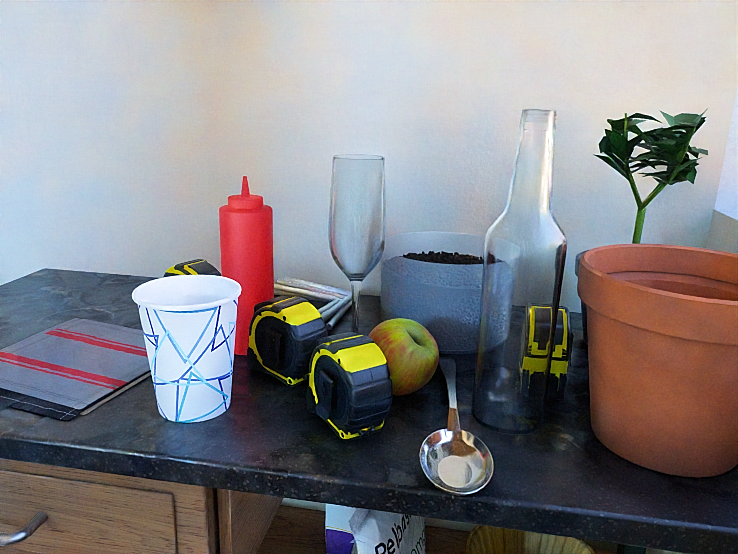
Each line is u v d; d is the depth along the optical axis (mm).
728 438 455
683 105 742
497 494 443
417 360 555
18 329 713
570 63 750
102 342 673
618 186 780
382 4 769
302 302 600
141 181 891
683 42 723
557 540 874
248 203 624
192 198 885
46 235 943
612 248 547
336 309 776
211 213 886
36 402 547
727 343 409
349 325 757
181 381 509
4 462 536
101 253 936
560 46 747
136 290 517
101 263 940
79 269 950
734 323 405
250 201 624
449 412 515
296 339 570
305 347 570
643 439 471
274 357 584
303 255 880
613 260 552
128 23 830
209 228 893
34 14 849
